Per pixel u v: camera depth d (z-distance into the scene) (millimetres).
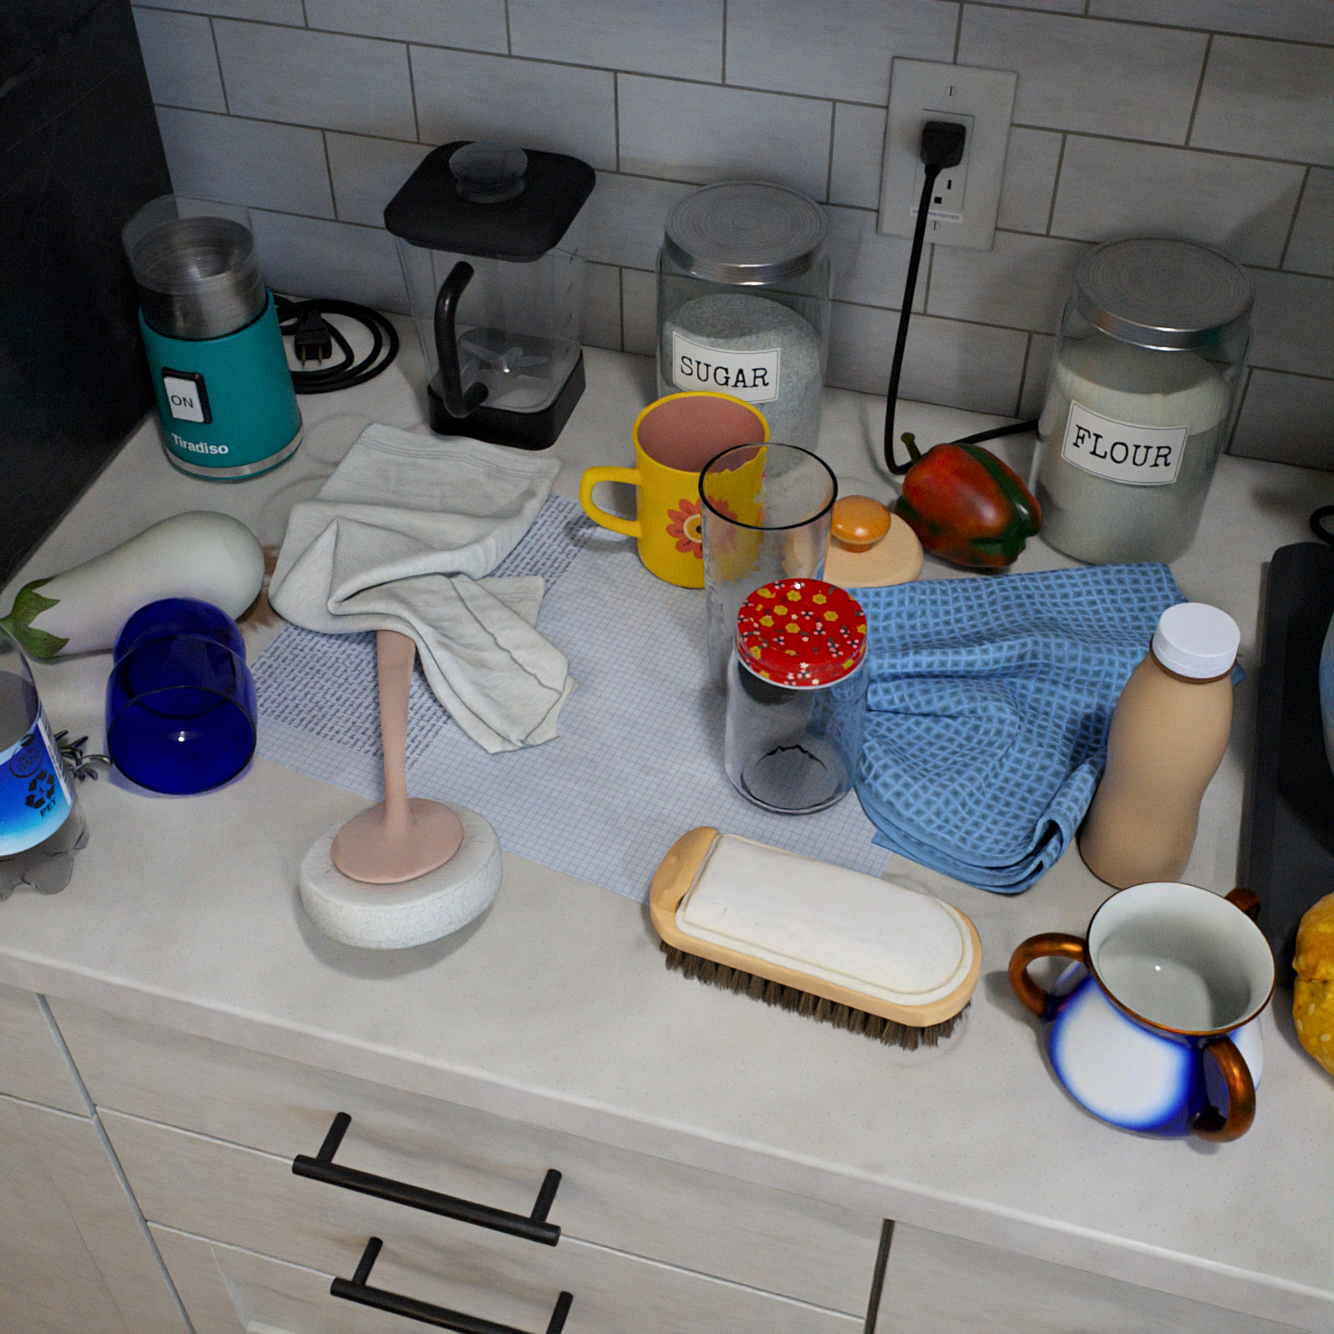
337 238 1338
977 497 1110
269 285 1389
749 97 1158
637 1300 1054
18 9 1100
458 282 1128
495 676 1067
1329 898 885
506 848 987
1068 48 1075
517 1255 1058
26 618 1062
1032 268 1186
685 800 1013
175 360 1147
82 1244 1279
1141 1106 839
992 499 1109
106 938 944
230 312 1133
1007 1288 914
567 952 937
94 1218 1215
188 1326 1317
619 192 1238
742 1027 903
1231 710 883
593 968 930
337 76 1238
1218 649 848
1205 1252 815
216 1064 997
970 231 1174
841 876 902
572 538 1179
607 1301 1067
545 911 957
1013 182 1146
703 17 1129
